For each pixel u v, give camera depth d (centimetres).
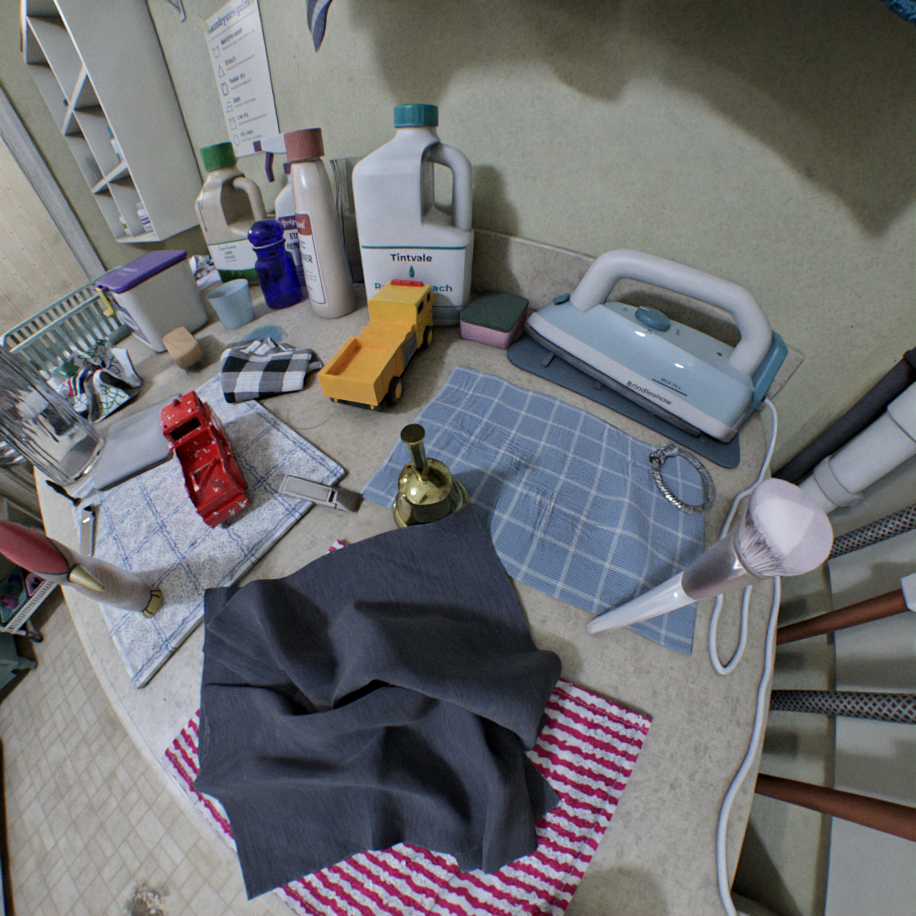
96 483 22.0
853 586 15.3
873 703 8.4
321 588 19.4
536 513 23.8
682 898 7.9
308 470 25.1
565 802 12.0
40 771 46.6
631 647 17.8
